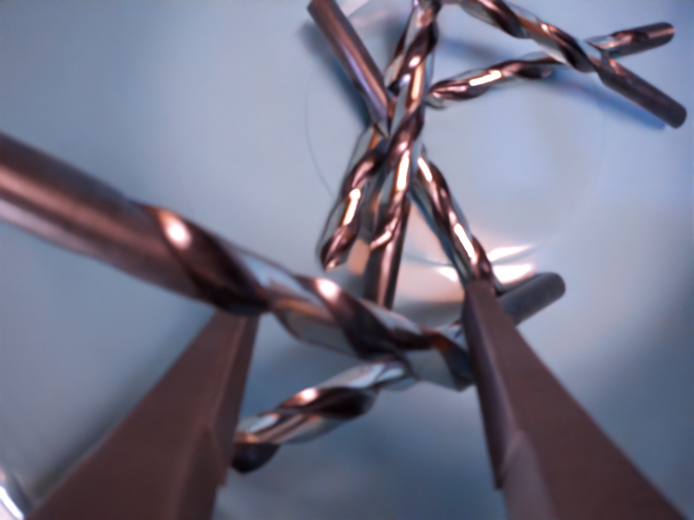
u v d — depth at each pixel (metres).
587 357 0.180
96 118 0.146
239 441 0.100
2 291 0.089
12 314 0.088
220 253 0.077
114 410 0.094
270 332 0.177
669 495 0.102
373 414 0.164
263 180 0.201
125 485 0.056
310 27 0.207
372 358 0.103
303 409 0.116
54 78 0.126
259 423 0.104
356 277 0.198
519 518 0.065
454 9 0.205
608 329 0.184
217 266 0.079
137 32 0.164
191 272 0.076
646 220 0.194
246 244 0.192
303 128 0.204
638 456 0.123
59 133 0.127
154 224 0.075
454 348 0.112
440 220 0.187
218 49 0.197
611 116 0.201
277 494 0.102
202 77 0.194
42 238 0.063
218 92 0.198
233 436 0.082
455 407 0.173
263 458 0.106
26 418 0.076
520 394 0.074
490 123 0.201
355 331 0.098
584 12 0.204
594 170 0.199
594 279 0.194
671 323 0.170
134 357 0.113
